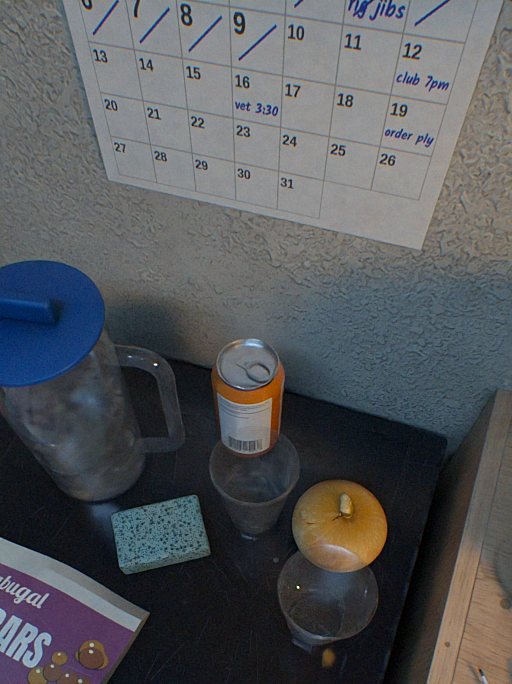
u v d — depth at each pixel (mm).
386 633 506
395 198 414
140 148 454
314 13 332
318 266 499
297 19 337
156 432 601
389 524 547
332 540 483
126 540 525
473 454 539
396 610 513
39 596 531
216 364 482
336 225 451
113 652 497
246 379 478
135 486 577
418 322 514
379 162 395
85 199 529
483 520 480
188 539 523
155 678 500
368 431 589
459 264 447
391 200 416
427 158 381
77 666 495
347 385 631
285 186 437
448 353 534
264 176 436
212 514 560
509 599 452
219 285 565
